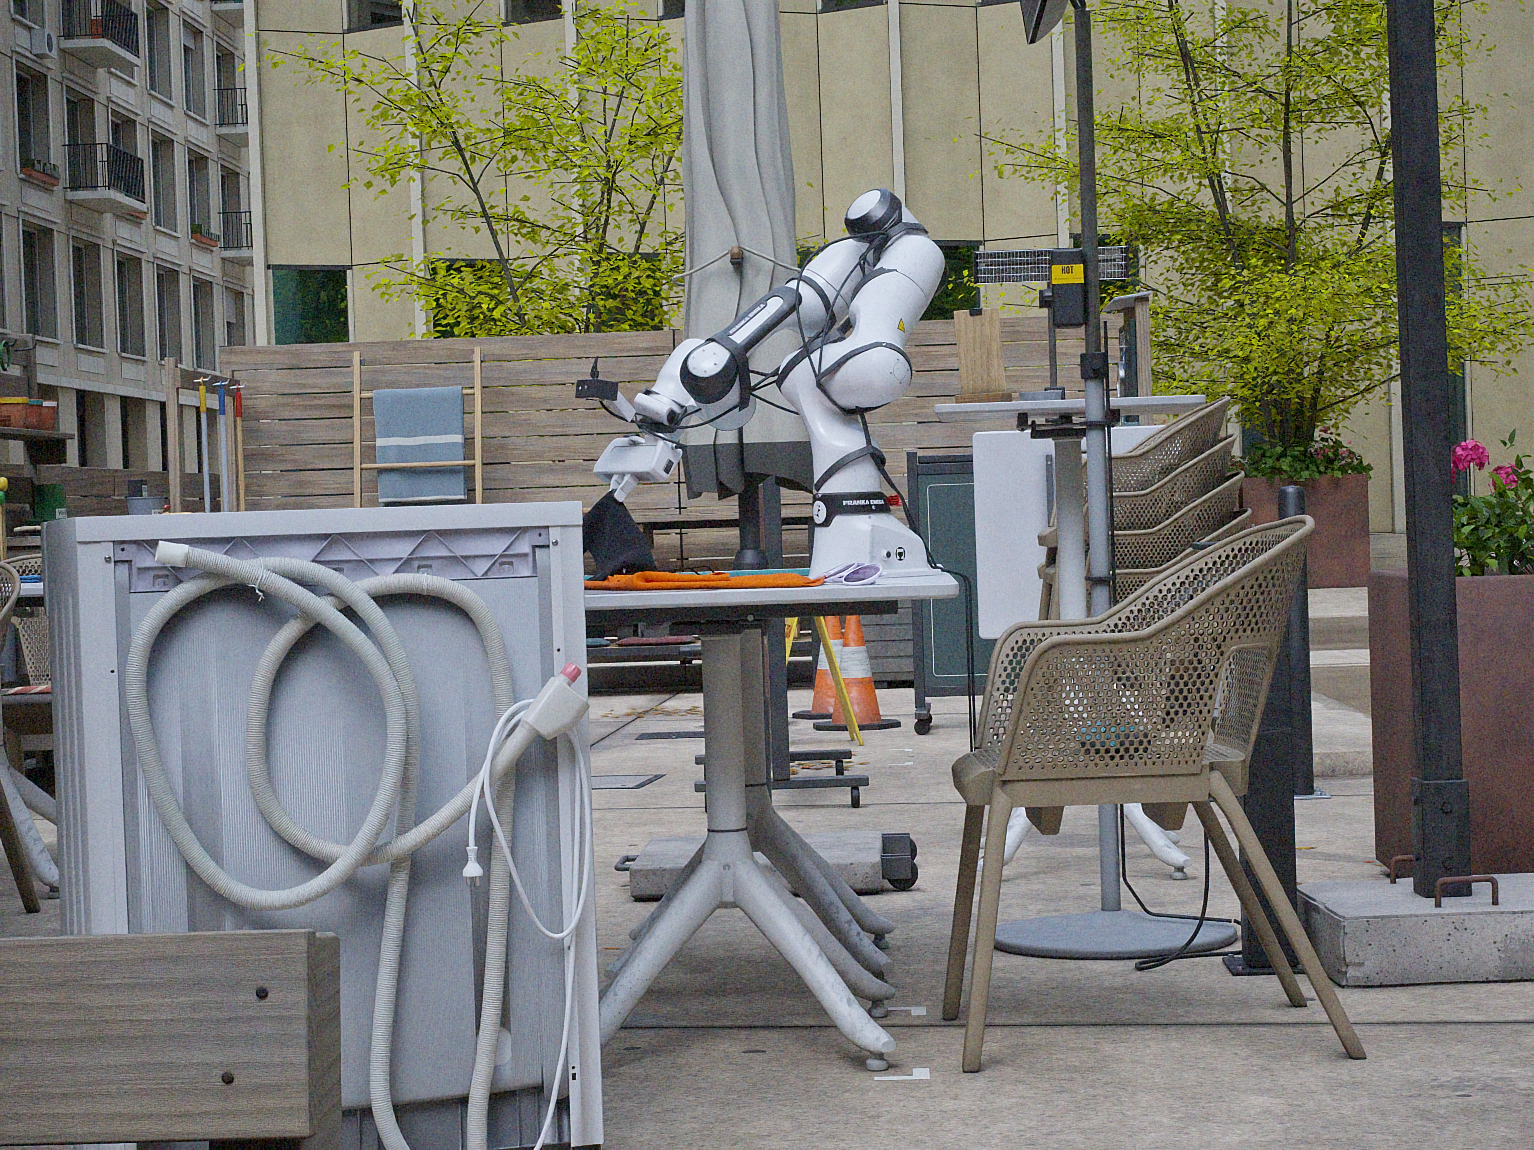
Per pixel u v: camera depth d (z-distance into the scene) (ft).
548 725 11.395
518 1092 11.618
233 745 11.202
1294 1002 15.711
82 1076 4.586
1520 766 18.524
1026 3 18.754
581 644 11.613
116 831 11.066
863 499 15.385
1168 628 14.007
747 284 21.276
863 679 36.883
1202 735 14.215
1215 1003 15.932
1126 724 14.182
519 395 47.373
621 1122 13.335
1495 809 18.537
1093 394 18.200
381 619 11.198
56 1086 4.586
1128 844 23.453
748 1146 12.736
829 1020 15.819
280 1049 4.575
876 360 15.195
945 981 16.986
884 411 47.116
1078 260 18.105
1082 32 18.159
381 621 11.193
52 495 34.700
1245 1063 14.215
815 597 13.860
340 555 11.333
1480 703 18.525
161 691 11.117
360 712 11.349
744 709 17.506
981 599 34.191
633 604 13.896
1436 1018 15.249
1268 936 15.661
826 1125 13.115
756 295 21.299
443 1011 11.469
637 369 47.276
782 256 21.441
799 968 14.661
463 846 11.483
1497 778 18.532
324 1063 4.813
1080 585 21.804
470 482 47.441
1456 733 16.899
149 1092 4.577
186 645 11.143
